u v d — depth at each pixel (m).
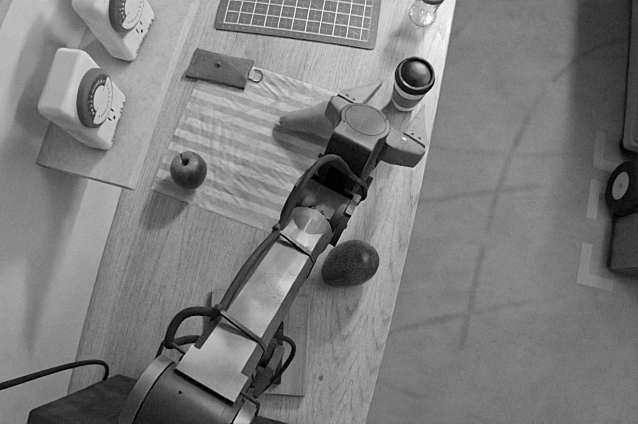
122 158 0.523
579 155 1.727
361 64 0.819
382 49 0.824
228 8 0.834
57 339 0.667
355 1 0.837
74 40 0.535
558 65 1.788
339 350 0.742
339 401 0.729
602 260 1.661
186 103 0.808
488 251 1.668
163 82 0.539
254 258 0.404
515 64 1.786
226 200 0.779
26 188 0.517
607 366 1.598
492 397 1.585
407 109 0.789
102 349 0.741
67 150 0.525
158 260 0.764
